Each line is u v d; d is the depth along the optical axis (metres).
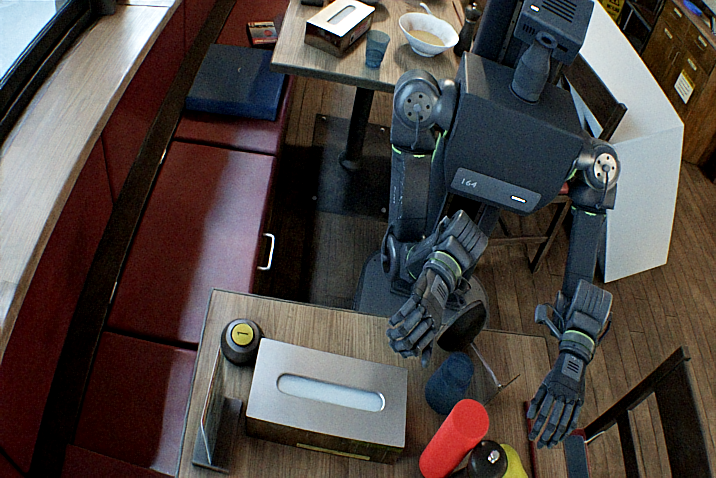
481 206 1.305
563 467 0.829
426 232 1.402
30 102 0.790
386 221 2.110
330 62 1.453
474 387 0.900
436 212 1.349
